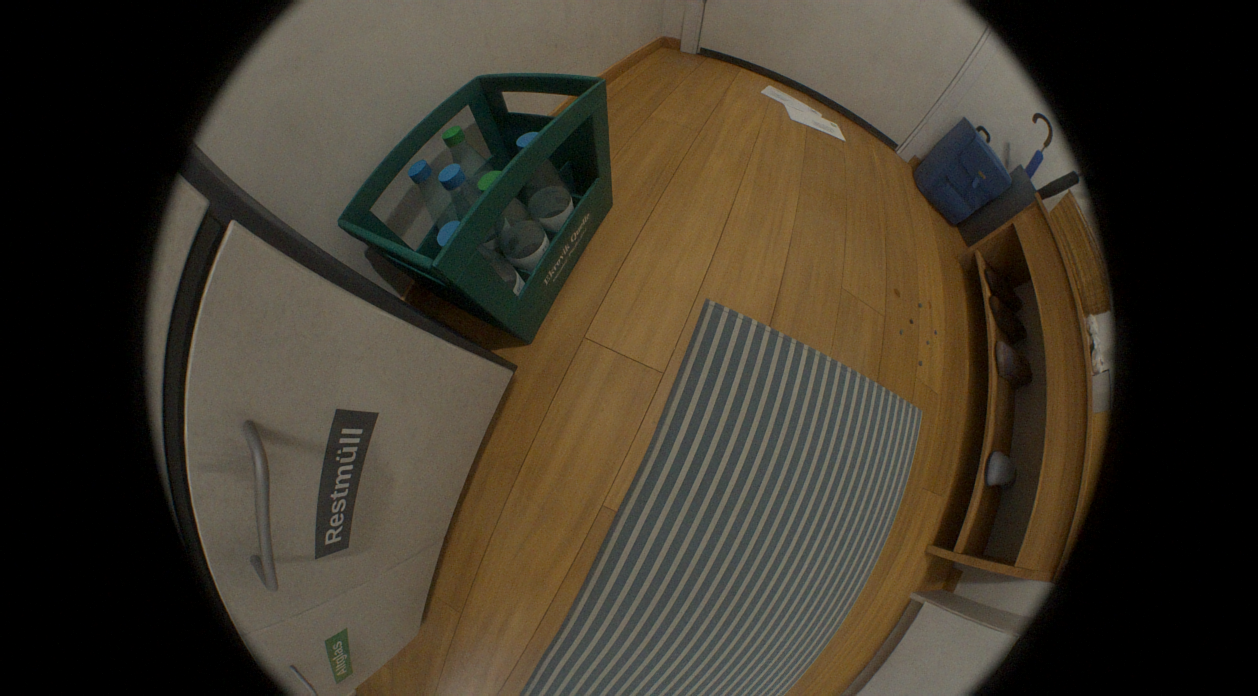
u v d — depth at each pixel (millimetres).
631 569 377
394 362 173
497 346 459
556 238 381
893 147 634
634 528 394
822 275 497
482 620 343
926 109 389
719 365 451
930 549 334
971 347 470
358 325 130
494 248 392
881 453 413
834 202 547
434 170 357
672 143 570
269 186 106
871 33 286
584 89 279
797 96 675
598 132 324
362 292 139
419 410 220
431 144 319
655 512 400
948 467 398
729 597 361
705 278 489
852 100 585
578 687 304
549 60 407
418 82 219
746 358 454
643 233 508
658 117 596
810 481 407
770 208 530
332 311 107
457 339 272
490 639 331
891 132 587
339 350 119
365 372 146
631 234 507
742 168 556
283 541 67
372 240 206
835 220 533
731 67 703
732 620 348
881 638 292
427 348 206
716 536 390
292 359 85
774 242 510
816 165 576
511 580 369
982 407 428
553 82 276
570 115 251
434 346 214
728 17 513
